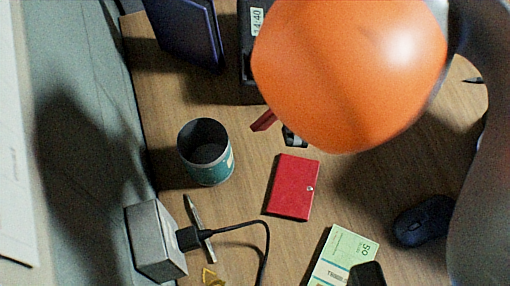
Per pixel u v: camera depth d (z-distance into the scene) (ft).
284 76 0.968
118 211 1.788
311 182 2.678
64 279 1.113
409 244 2.497
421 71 0.980
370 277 1.195
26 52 1.294
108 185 1.751
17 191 0.969
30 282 0.944
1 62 1.076
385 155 2.757
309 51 0.929
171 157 2.814
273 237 2.605
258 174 2.749
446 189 2.663
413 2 1.003
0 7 1.162
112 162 1.916
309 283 2.461
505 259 0.830
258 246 2.590
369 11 0.948
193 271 2.554
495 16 1.030
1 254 0.865
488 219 0.866
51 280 1.042
